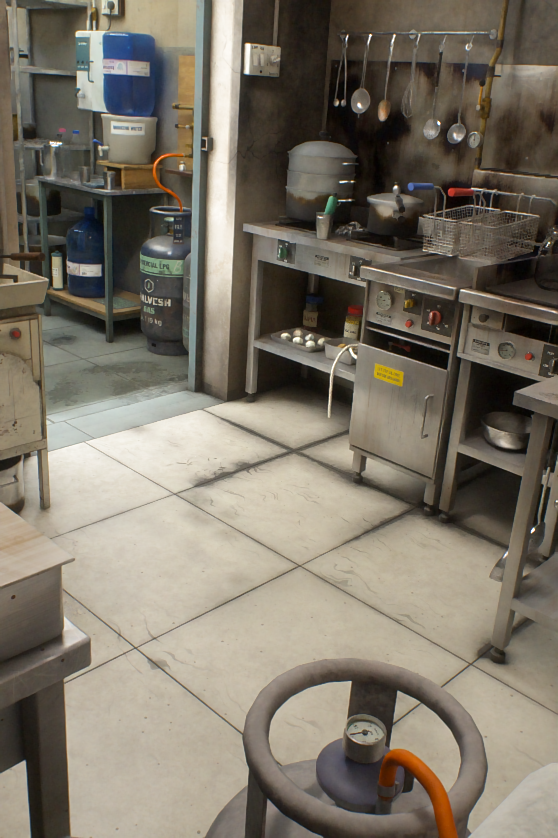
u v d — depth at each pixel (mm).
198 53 3289
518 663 2090
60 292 4764
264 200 3503
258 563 2457
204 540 2563
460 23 3046
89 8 4547
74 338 4482
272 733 1809
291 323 3865
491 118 3038
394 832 702
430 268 2920
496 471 3185
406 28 3209
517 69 2927
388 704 920
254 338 3607
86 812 1583
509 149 3015
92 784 1646
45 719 799
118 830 1549
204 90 3329
